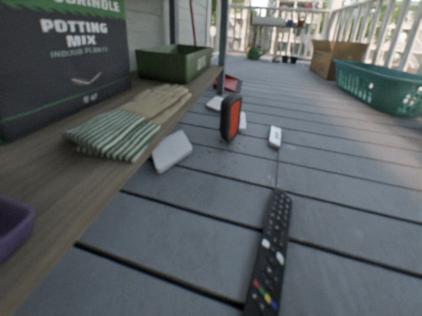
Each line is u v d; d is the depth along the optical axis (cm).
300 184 37.3
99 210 15.8
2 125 20.9
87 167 19.2
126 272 22.0
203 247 25.2
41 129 25.1
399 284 22.9
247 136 53.1
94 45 31.9
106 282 21.0
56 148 21.6
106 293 20.2
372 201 34.6
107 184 17.4
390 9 113.6
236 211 30.6
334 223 29.9
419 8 93.0
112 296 20.0
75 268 22.0
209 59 73.5
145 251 24.2
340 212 31.9
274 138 50.7
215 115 64.8
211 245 25.5
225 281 21.9
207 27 158.4
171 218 28.7
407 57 98.1
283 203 31.2
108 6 34.4
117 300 19.7
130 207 29.9
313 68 163.3
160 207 30.3
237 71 141.1
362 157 48.0
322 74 142.4
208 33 164.1
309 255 25.2
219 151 45.5
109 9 34.7
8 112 21.3
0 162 19.0
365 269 24.2
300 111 74.2
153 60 49.3
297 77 136.9
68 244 13.2
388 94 75.5
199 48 77.0
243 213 30.4
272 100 84.2
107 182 17.6
